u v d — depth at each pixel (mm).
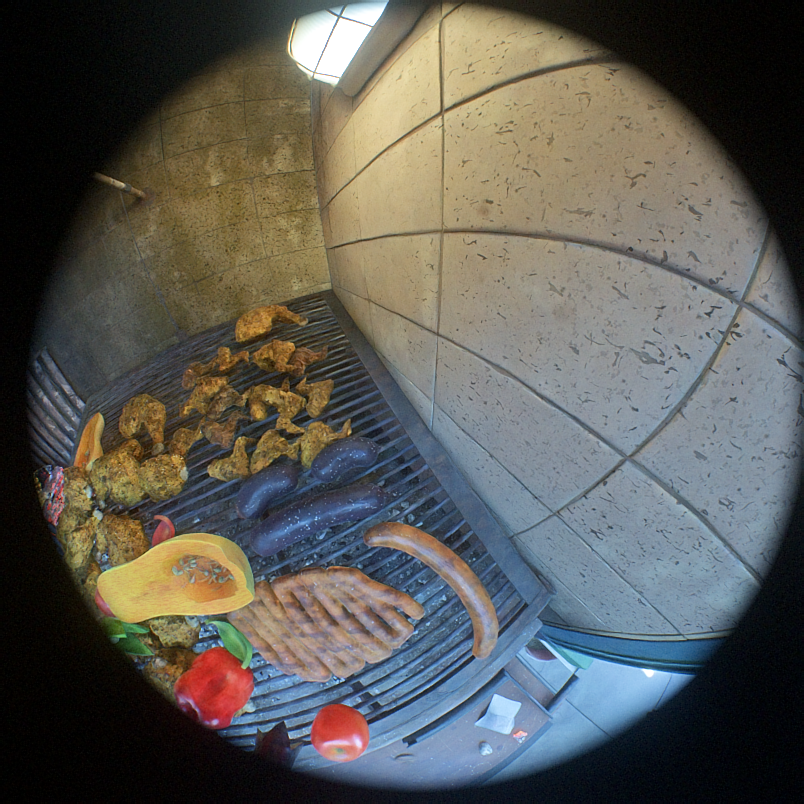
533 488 200
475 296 176
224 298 426
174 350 341
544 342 137
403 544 216
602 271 83
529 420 176
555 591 197
